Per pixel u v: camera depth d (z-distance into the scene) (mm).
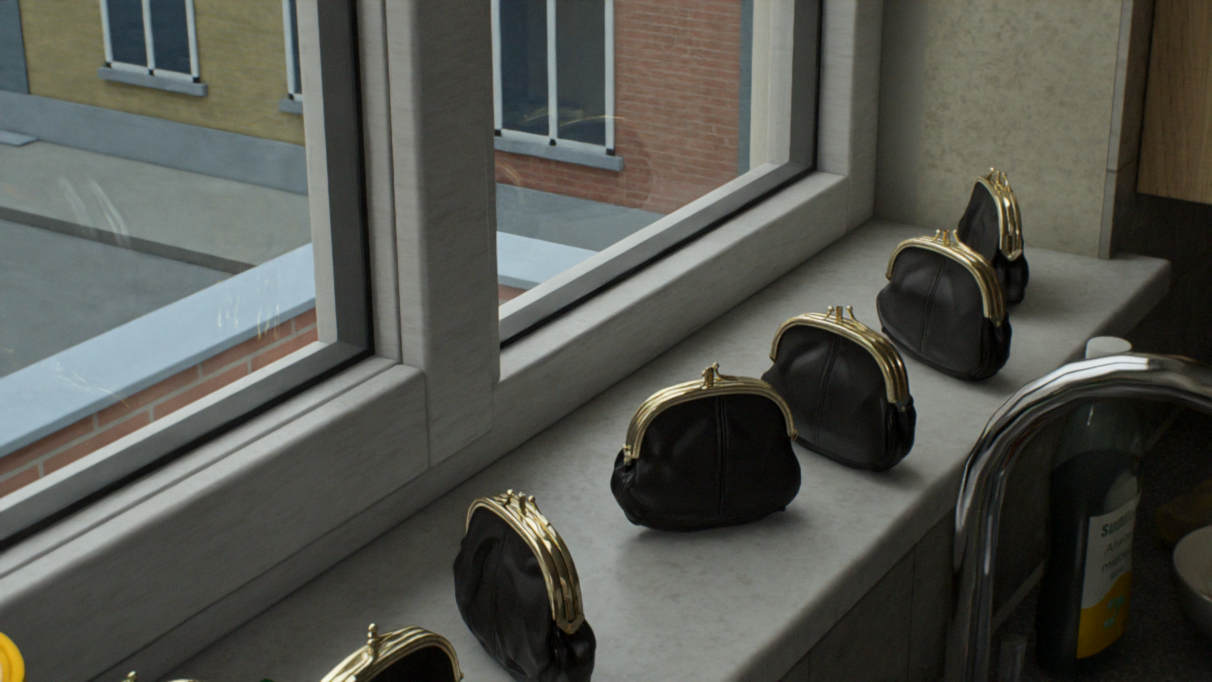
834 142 1531
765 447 1081
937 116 1533
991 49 1491
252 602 998
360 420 1009
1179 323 1720
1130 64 1446
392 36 993
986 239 1386
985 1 1481
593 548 1073
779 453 1085
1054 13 1456
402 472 1051
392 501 1087
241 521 943
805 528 1093
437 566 1055
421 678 829
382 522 1082
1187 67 1467
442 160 1026
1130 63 1446
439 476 1122
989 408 1242
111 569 872
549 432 1213
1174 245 1654
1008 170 1516
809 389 1167
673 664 962
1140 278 1459
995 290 1253
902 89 1541
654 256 1349
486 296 1087
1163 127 1491
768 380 1192
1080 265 1485
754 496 1084
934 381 1283
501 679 950
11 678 670
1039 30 1466
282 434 974
